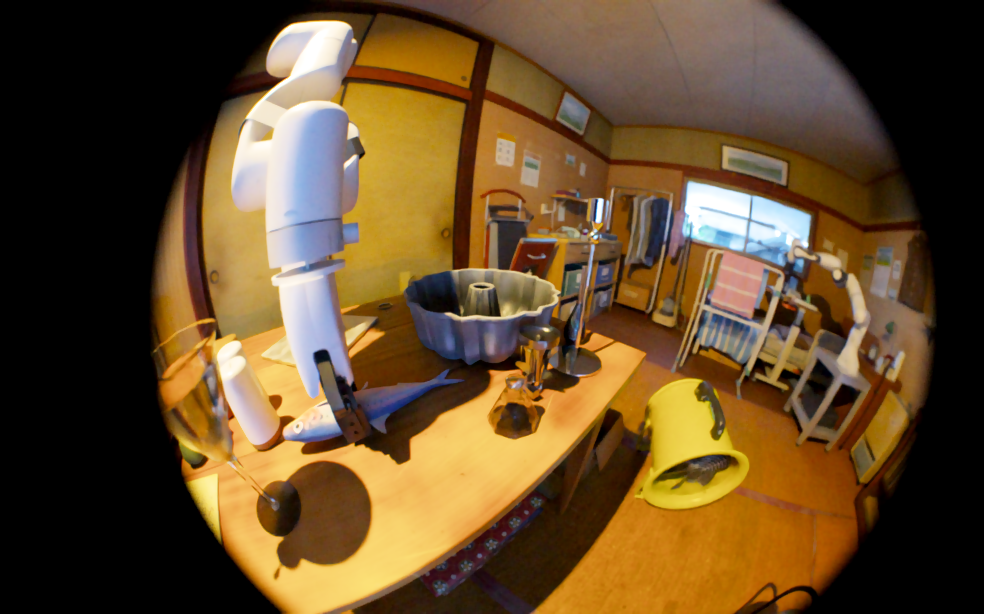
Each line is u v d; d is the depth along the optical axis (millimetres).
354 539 91
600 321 2409
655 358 1797
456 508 150
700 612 212
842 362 647
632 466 887
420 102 920
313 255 119
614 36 818
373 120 780
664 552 490
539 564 487
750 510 542
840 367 625
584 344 447
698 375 1585
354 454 167
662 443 687
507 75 1211
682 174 2203
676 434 660
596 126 2258
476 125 1254
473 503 158
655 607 291
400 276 1295
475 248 1669
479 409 268
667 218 2348
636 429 1101
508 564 477
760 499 572
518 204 1838
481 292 377
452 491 165
